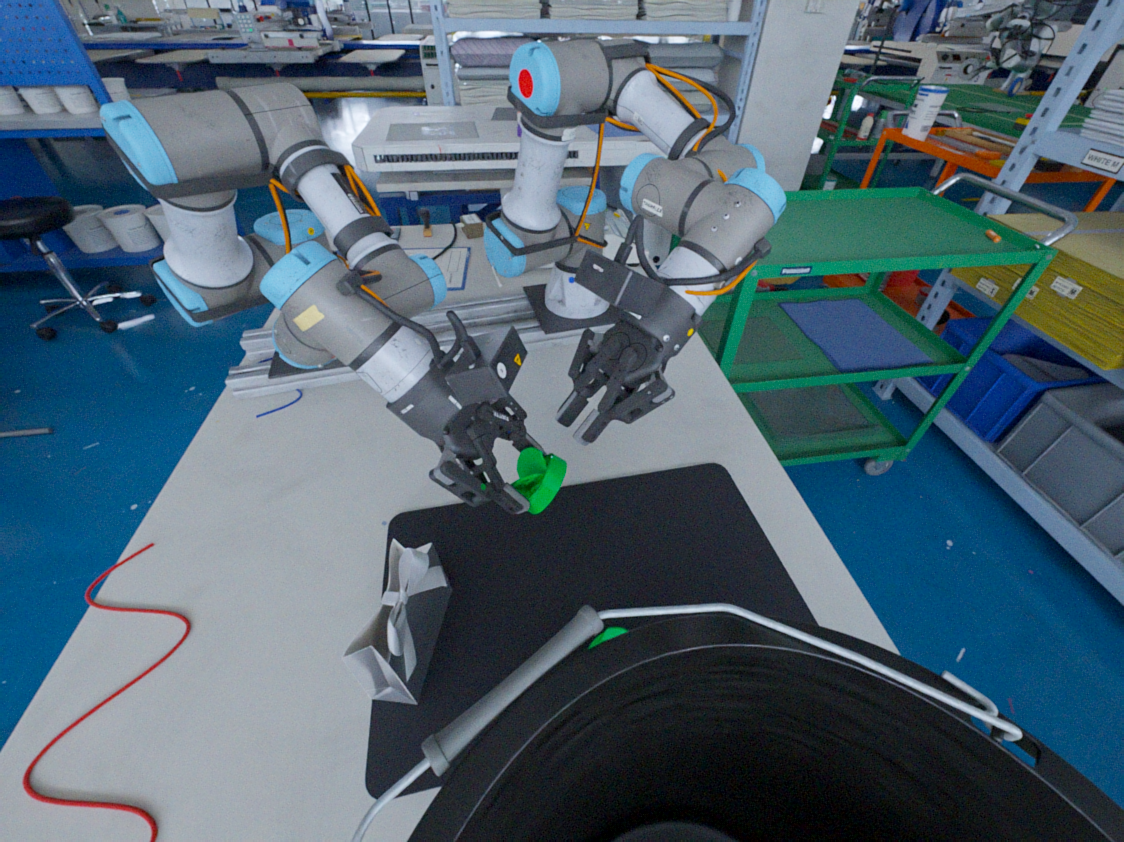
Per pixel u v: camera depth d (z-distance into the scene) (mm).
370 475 644
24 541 1456
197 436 693
